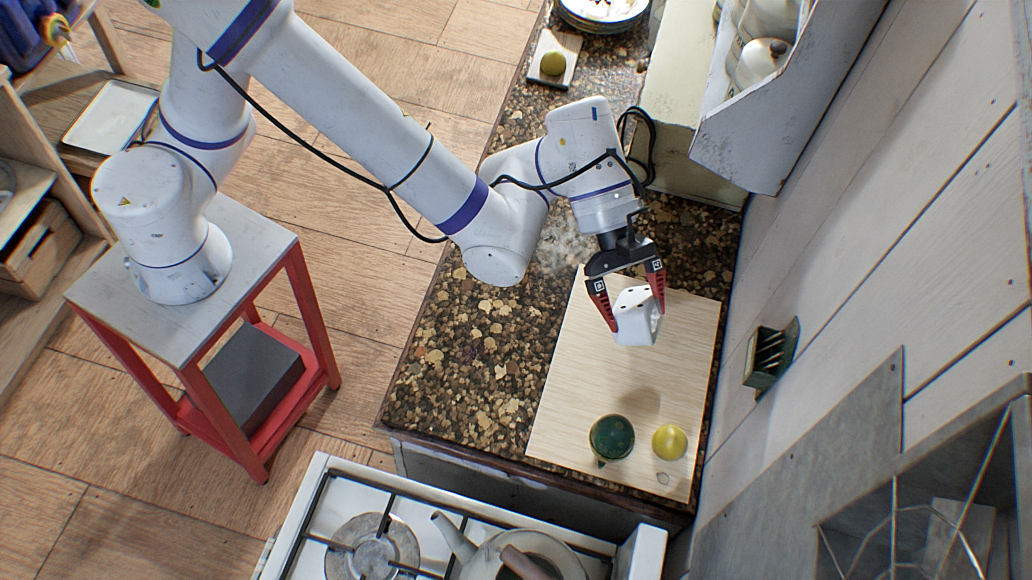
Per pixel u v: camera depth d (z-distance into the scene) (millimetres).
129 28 3080
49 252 2313
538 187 1147
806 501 785
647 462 1304
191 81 1273
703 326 1445
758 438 1031
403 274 2545
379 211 2672
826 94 1122
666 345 1421
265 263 1624
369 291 2506
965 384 546
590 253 1523
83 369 2321
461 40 3131
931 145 723
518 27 3186
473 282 1476
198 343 1521
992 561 438
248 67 985
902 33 897
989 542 388
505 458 1306
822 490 750
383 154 1058
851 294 830
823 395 828
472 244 1148
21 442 2198
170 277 1508
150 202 1346
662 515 1286
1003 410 359
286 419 2127
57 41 2103
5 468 2158
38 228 2240
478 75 3033
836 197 978
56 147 2317
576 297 1466
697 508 1277
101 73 2481
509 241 1151
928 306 638
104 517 2101
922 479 438
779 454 923
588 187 1159
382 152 1056
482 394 1358
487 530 1245
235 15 930
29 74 2095
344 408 2295
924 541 510
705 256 1532
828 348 853
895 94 863
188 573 2037
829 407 800
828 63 1079
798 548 771
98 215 2611
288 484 2171
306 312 1905
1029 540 312
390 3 3226
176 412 2101
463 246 1161
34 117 2374
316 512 1248
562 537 1241
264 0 944
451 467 1418
